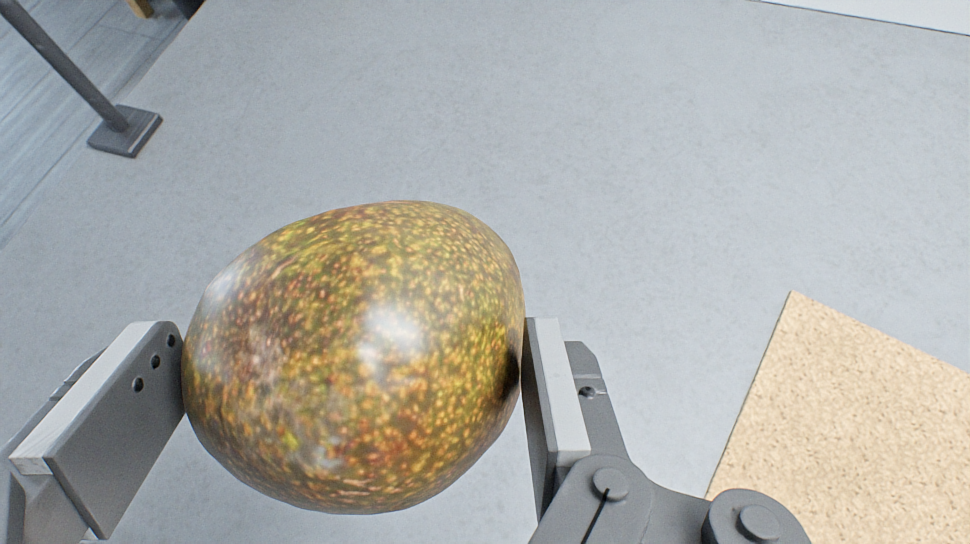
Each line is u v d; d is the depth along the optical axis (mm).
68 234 524
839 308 450
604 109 565
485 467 406
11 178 1521
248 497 404
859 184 506
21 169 1535
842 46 591
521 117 565
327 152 556
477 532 386
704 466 399
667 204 506
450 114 572
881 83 563
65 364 461
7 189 1503
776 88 567
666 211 503
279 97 596
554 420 83
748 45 598
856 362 426
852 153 523
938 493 380
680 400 422
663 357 438
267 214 524
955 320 440
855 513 377
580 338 449
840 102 554
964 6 566
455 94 585
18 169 1536
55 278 502
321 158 553
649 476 397
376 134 564
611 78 585
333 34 640
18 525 69
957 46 583
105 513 88
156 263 504
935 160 515
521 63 602
